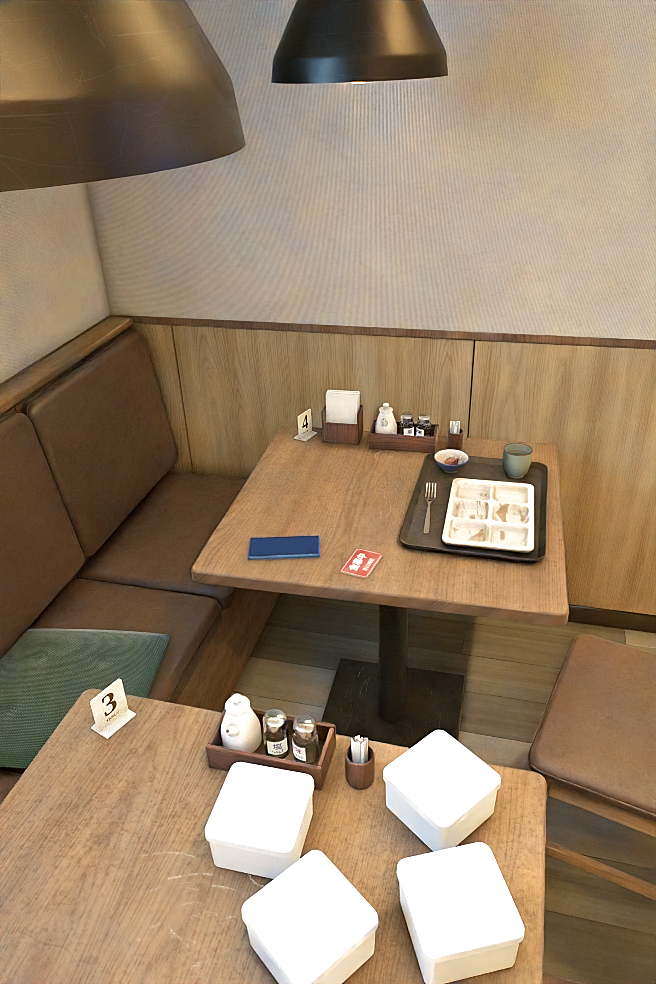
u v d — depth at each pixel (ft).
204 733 3.813
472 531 5.229
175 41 1.233
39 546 5.839
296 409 7.496
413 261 6.463
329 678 7.371
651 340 6.289
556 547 5.093
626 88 5.450
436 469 6.041
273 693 7.227
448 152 5.961
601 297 6.222
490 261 6.301
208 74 1.292
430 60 3.983
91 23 1.107
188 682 6.164
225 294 7.062
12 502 5.560
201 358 7.476
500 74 5.603
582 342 6.439
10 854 3.274
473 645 7.699
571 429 6.870
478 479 5.878
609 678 5.259
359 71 3.864
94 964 2.864
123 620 6.029
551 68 5.504
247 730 3.543
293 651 7.721
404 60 3.888
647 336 6.287
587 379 6.599
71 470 6.273
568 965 5.016
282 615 8.219
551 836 5.827
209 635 6.068
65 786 3.568
